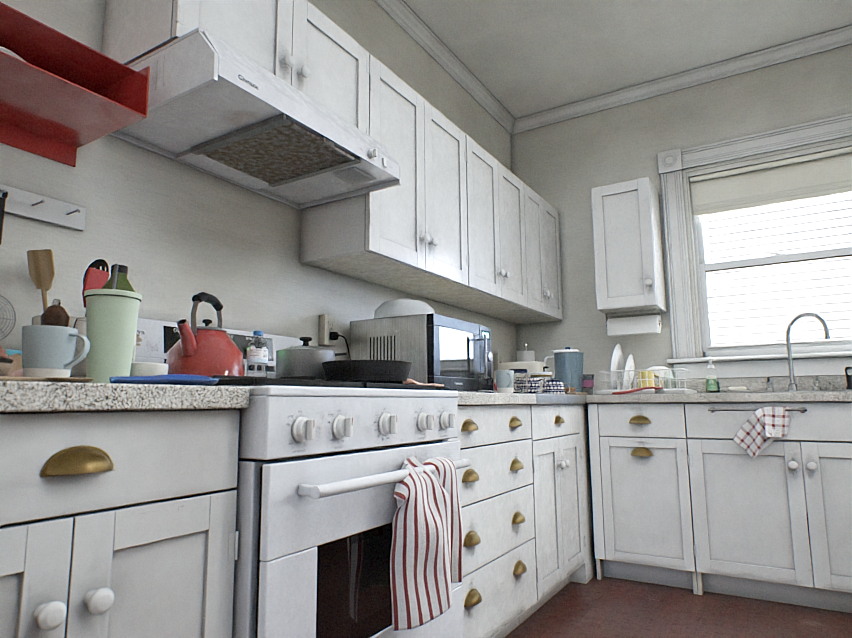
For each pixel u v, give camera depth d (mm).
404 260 2159
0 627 753
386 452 1376
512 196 3162
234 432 1088
